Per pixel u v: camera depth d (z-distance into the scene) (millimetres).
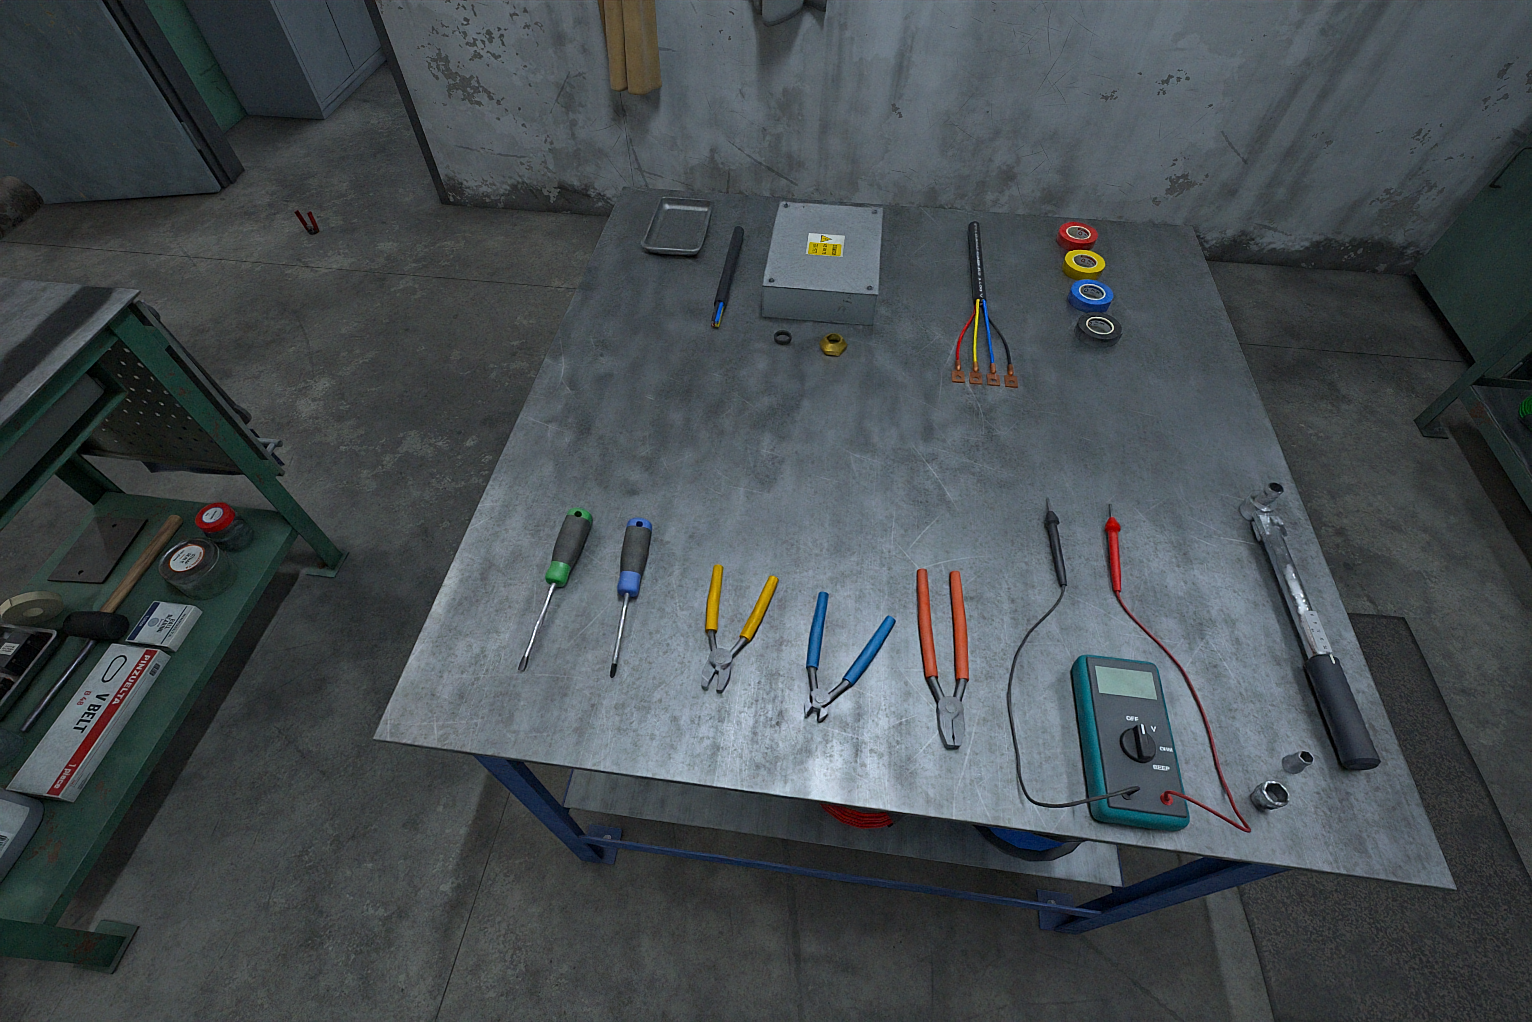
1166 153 2371
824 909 1401
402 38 2403
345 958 1356
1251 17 2046
